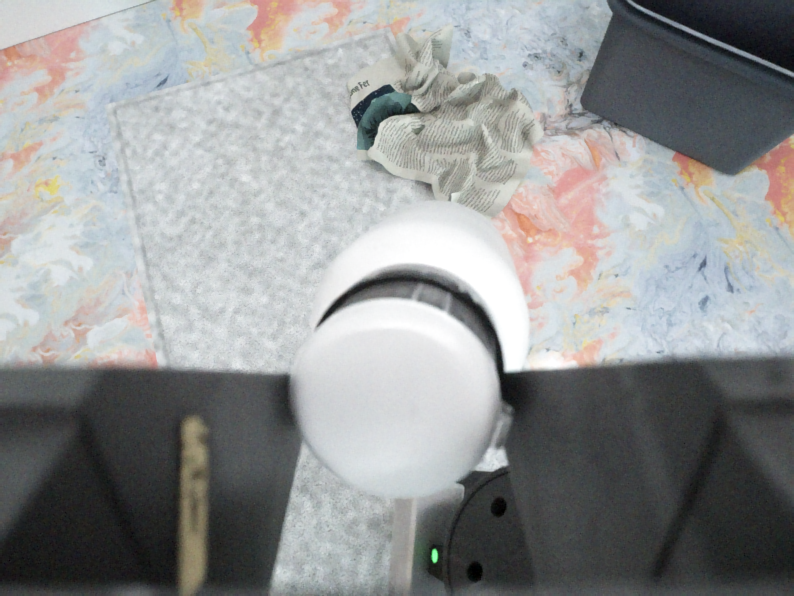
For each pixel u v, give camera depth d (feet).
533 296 1.467
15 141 1.563
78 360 1.366
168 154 1.551
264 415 0.297
